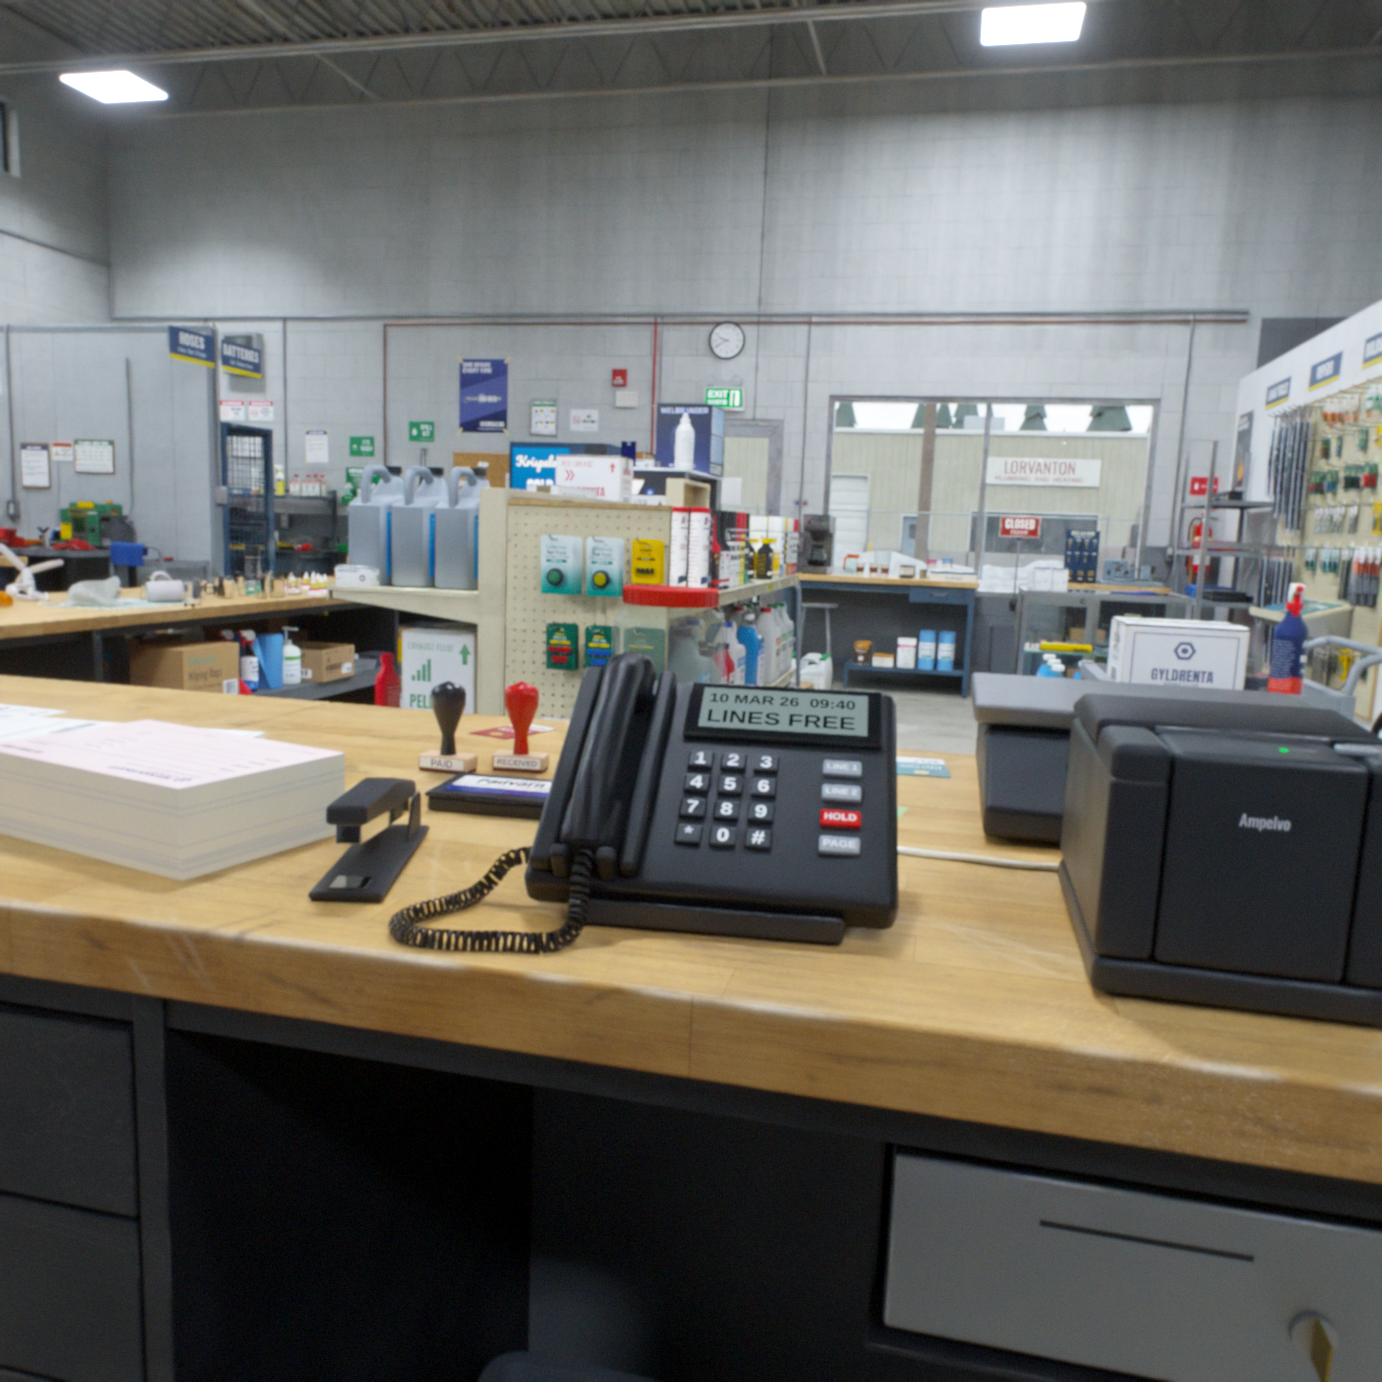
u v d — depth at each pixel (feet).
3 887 2.214
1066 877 2.339
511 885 2.346
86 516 24.961
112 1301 2.287
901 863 2.614
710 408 17.860
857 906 2.061
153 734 2.788
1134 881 1.834
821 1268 4.129
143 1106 2.200
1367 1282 1.742
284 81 31.197
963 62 27.433
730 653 11.750
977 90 27.445
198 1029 2.160
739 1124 4.127
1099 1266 1.839
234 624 19.066
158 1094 2.188
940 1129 1.838
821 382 29.267
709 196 29.291
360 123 31.246
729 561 10.968
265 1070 2.519
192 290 33.159
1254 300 26.654
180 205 32.875
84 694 4.520
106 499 25.577
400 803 2.517
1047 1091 1.708
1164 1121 1.673
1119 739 1.857
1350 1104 1.608
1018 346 28.021
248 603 15.848
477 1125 3.773
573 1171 4.317
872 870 2.109
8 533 23.824
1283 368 23.328
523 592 8.777
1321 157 25.932
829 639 28.487
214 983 2.042
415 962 1.938
